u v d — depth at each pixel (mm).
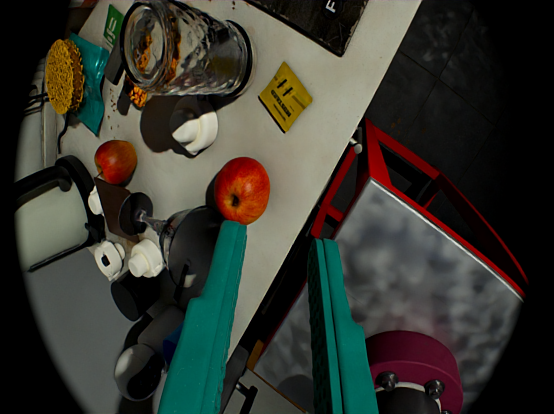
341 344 71
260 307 754
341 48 228
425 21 835
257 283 364
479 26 759
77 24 353
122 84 349
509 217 906
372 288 299
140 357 359
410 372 262
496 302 244
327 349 70
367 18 216
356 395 60
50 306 452
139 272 400
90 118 379
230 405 1139
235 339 424
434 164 974
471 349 271
